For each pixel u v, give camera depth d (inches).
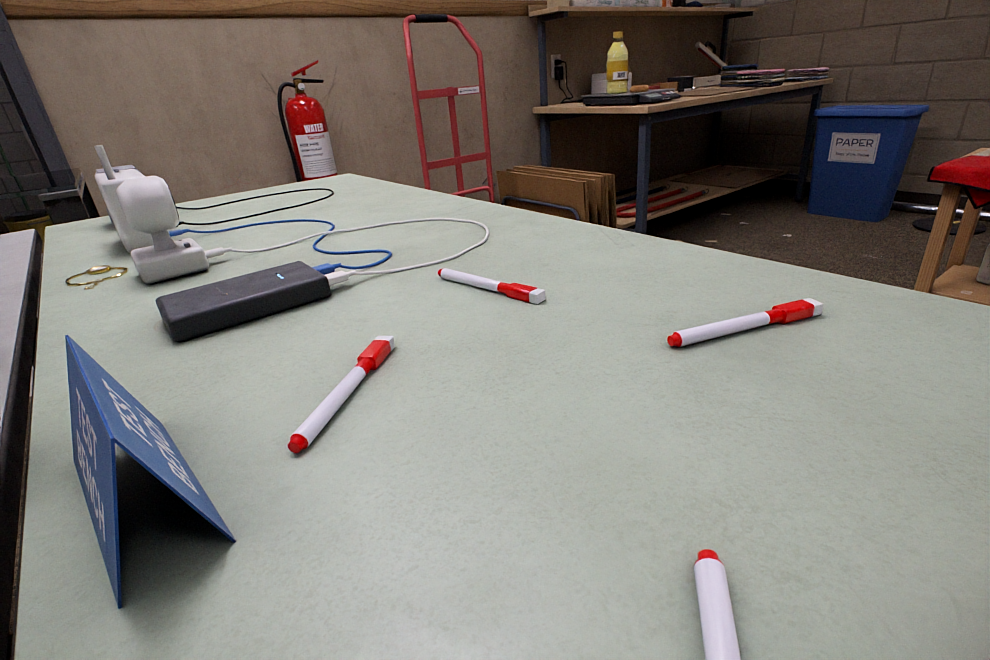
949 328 14.75
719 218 130.74
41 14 62.11
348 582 8.66
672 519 9.35
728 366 13.82
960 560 8.19
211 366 16.03
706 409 12.20
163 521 10.24
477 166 106.80
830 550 8.53
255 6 74.90
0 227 148.10
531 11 101.99
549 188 95.15
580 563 8.66
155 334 18.57
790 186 145.70
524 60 105.96
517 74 105.96
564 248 23.99
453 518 9.75
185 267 24.15
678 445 11.13
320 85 83.73
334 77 84.66
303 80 78.13
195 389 14.83
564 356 14.95
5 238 35.04
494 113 105.43
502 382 13.94
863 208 118.99
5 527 11.11
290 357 16.18
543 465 10.88
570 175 96.43
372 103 89.72
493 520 9.64
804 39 131.57
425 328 17.34
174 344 17.69
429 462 11.24
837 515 9.15
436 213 32.22
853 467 10.17
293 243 28.18
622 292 18.84
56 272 26.70
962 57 110.37
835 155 119.34
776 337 15.03
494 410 12.80
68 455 12.44
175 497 10.84
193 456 12.04
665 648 7.30
